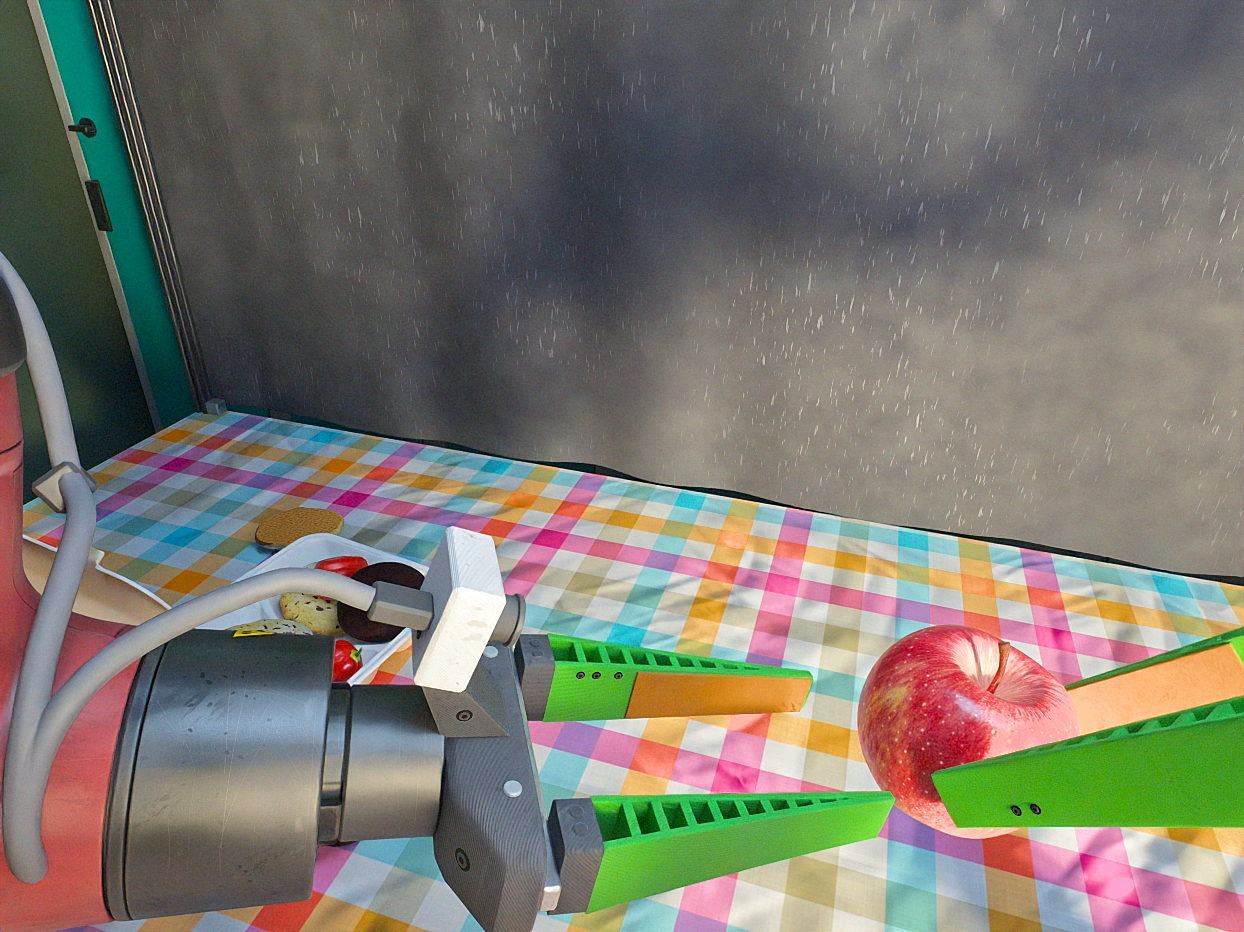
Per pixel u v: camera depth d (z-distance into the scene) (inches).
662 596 30.87
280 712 8.99
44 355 9.17
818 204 30.39
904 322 31.47
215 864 8.54
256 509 35.86
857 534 34.79
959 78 27.40
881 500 35.08
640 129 31.31
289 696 9.14
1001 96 27.36
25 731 7.41
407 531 34.50
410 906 19.99
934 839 21.84
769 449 36.00
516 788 9.57
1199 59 25.16
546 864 8.99
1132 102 26.29
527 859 8.91
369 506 36.21
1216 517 31.40
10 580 8.72
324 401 43.03
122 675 8.74
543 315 36.65
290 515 34.55
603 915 19.86
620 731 24.99
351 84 34.33
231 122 36.85
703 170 31.47
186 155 38.74
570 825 9.55
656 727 25.16
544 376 38.04
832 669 27.52
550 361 37.67
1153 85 25.89
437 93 33.02
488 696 10.37
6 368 8.00
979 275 30.14
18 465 8.67
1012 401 31.88
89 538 8.51
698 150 31.17
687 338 34.80
